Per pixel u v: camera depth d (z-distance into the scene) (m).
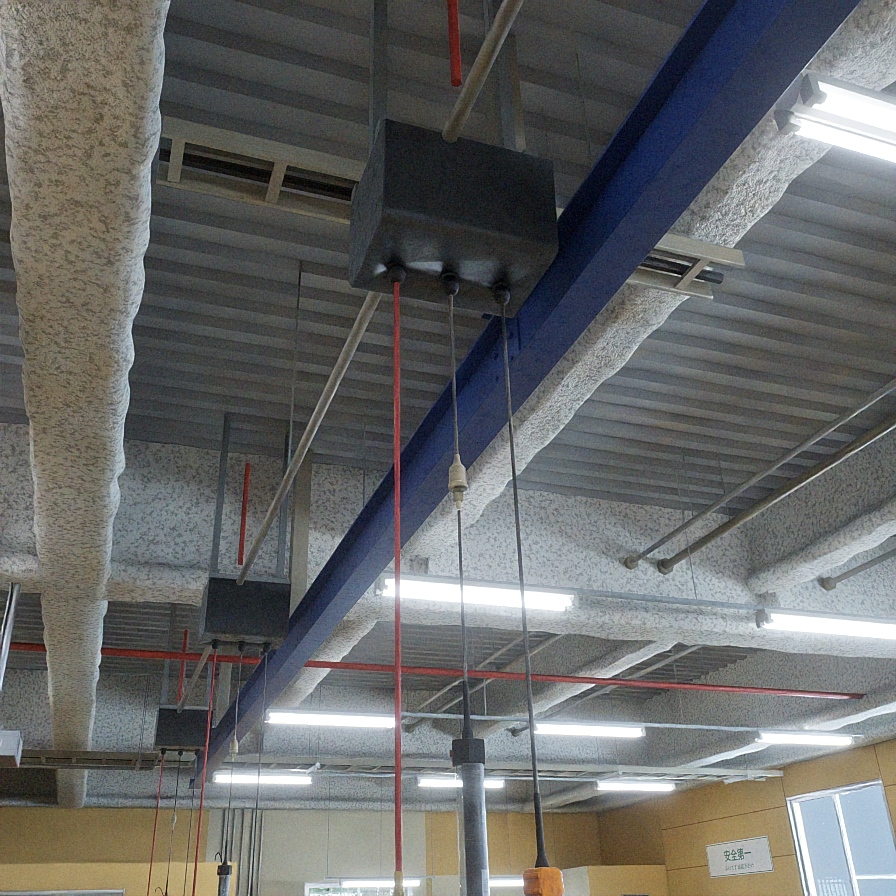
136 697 11.226
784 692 9.156
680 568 7.030
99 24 2.130
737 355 5.328
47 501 4.402
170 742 7.800
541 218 2.291
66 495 4.349
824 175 4.061
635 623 6.533
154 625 9.597
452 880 15.688
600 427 6.046
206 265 4.557
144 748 10.936
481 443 3.097
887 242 4.548
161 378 5.365
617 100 3.686
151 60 2.210
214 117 3.718
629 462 6.514
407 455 3.681
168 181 2.849
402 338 5.076
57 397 3.580
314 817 15.399
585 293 2.382
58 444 3.916
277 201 2.959
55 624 6.102
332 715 8.510
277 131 3.796
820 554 6.467
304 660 5.456
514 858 16.205
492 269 2.316
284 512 5.566
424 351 5.286
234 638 5.086
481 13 3.316
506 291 2.353
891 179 4.113
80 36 2.155
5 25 2.118
